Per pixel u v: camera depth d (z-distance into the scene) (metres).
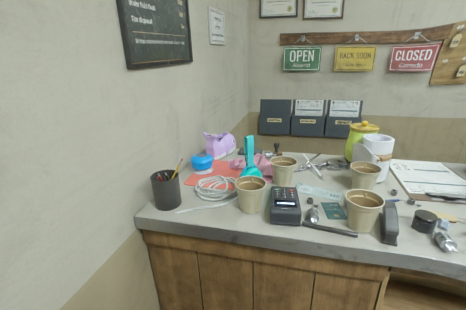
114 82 0.641
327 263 0.667
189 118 1.077
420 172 0.953
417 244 0.610
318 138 2.184
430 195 0.805
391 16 1.741
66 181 0.525
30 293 0.479
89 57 0.558
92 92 0.575
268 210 0.758
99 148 0.609
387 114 1.982
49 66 0.472
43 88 0.464
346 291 0.702
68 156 0.526
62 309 0.542
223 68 1.470
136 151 0.748
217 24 1.305
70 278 0.551
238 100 1.854
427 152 2.012
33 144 0.454
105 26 0.594
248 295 0.800
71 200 0.541
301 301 0.756
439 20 1.701
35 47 0.450
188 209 0.761
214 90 1.350
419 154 2.032
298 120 2.117
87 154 0.575
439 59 1.757
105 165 0.633
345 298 0.712
